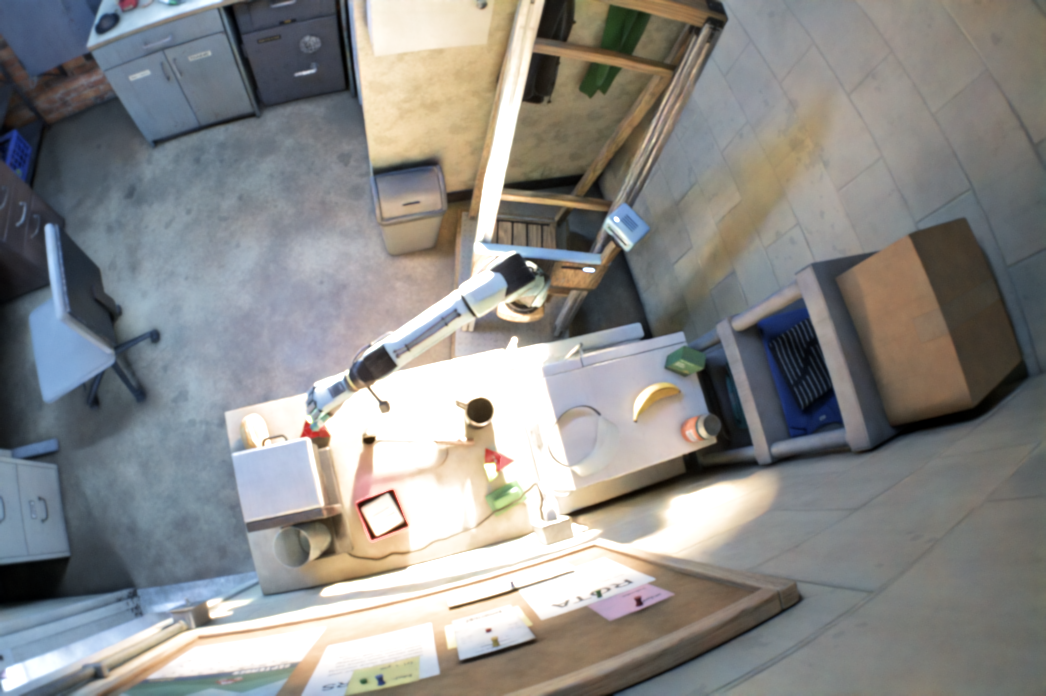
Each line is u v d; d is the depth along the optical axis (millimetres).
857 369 894
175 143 2441
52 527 1728
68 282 1366
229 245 2353
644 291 2587
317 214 2474
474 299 1174
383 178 2057
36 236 1893
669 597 487
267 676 475
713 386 1594
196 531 1991
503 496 1359
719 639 359
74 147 2320
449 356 2405
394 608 769
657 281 2435
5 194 1572
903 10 824
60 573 1767
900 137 986
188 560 1948
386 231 2200
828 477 820
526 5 926
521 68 1079
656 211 2286
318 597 1090
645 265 2514
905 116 949
